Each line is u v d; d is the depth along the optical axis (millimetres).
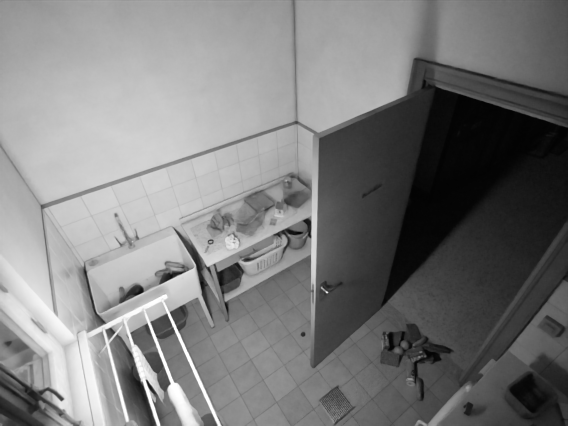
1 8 1558
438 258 3507
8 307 1220
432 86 1785
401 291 3193
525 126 4923
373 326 2913
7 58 1662
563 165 4838
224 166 2789
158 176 2486
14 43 1648
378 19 1855
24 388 1048
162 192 2576
